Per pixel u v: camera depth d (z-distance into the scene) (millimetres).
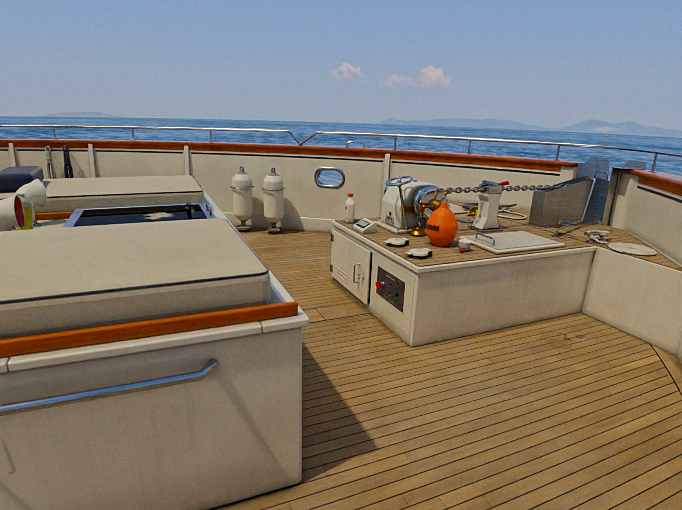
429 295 2220
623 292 2502
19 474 1022
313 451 1532
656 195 2708
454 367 2099
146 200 2429
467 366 2111
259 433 1267
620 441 1611
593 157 3408
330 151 4318
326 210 4507
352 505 1315
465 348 2283
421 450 1552
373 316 2631
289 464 1345
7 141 4453
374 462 1490
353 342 2312
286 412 1283
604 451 1559
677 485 1402
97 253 1299
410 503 1327
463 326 2382
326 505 1312
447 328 2338
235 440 1241
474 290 2337
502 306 2461
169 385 1050
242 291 1192
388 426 1673
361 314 2652
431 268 2160
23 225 1721
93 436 1070
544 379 2014
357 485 1391
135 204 2412
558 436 1636
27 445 1011
